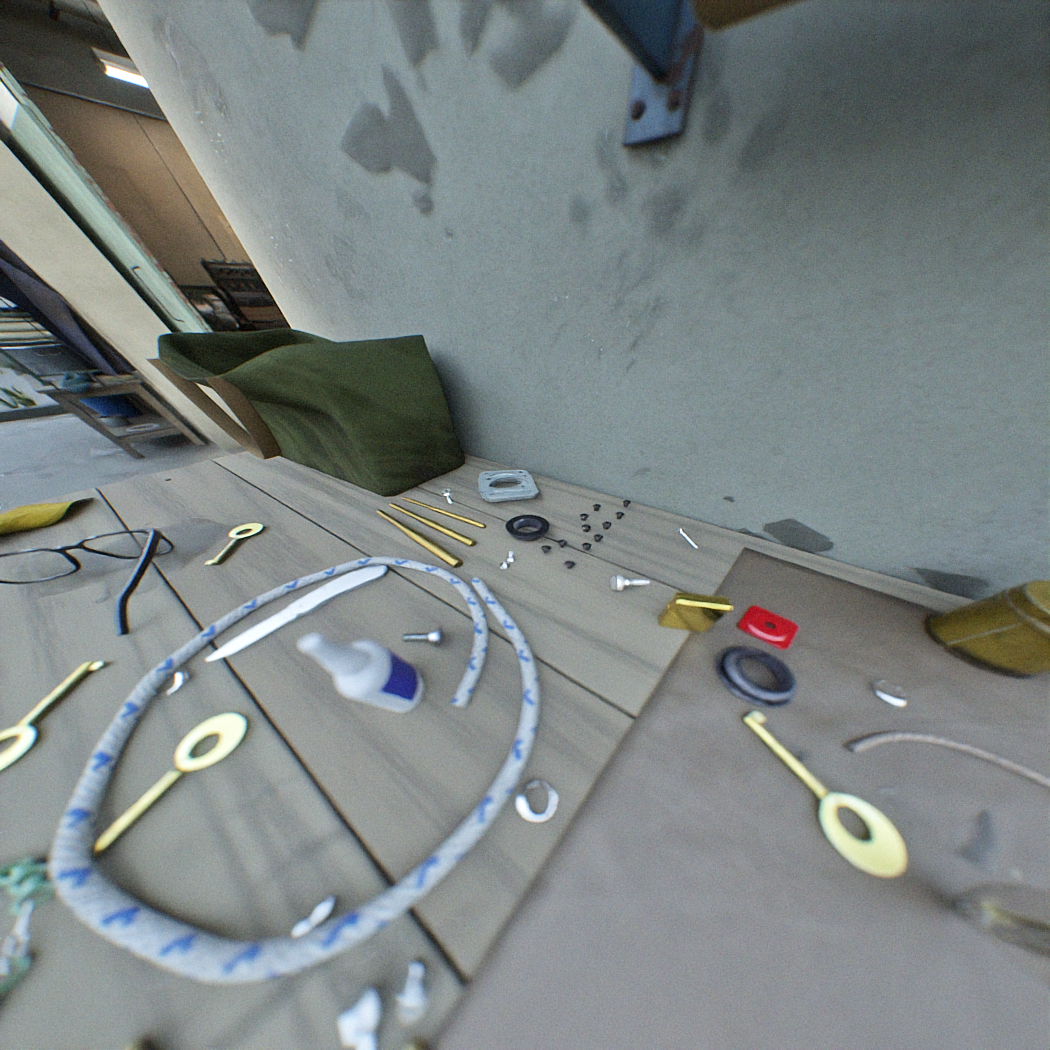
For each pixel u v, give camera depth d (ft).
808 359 0.770
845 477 0.907
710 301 0.793
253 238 1.572
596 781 0.572
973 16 0.431
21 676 0.745
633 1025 0.378
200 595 0.951
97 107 8.065
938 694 0.694
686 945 0.425
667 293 0.829
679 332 0.876
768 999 0.392
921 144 0.512
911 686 0.709
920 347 0.662
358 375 1.083
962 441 0.727
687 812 0.535
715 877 0.476
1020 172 0.486
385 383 1.159
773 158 0.596
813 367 0.776
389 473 1.337
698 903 0.455
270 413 1.582
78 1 7.088
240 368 0.958
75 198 4.685
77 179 4.241
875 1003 0.389
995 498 0.765
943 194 0.531
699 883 0.471
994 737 0.627
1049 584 0.682
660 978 0.406
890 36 0.468
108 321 5.613
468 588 0.934
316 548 1.132
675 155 0.658
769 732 0.637
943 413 0.712
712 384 0.923
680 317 0.850
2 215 4.512
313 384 0.995
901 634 0.823
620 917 0.446
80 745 0.627
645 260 0.805
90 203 4.535
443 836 0.516
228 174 1.362
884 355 0.698
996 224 0.525
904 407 0.739
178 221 9.824
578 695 0.702
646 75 0.596
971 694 0.696
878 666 0.752
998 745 0.615
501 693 0.706
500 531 1.211
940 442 0.748
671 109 0.607
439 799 0.555
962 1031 0.374
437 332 1.354
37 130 3.909
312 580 0.974
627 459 1.284
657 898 0.460
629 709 0.677
